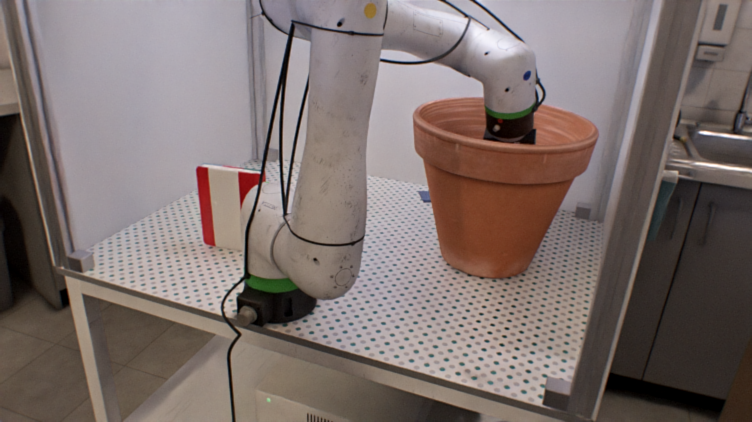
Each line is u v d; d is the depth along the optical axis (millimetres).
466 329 1132
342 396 1545
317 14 806
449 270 1340
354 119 849
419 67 1682
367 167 1869
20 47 1066
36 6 1112
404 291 1249
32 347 2194
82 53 1236
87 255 1257
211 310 1152
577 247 1474
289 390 1557
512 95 1127
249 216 1057
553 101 1581
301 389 1562
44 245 2290
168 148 1559
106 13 1275
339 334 1100
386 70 1721
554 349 1086
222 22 1673
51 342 2227
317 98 841
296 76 1838
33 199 2212
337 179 872
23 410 1899
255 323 1086
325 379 1603
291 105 1884
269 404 1557
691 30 670
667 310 1897
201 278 1260
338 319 1144
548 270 1359
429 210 1644
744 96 1994
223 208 1340
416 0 1612
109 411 1455
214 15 1633
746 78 2102
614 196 1402
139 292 1204
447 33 1125
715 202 1719
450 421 1632
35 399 1948
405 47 1103
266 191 1075
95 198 1350
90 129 1297
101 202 1370
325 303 1193
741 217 1710
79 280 1279
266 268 1081
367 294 1231
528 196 1160
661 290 1878
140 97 1424
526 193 1154
